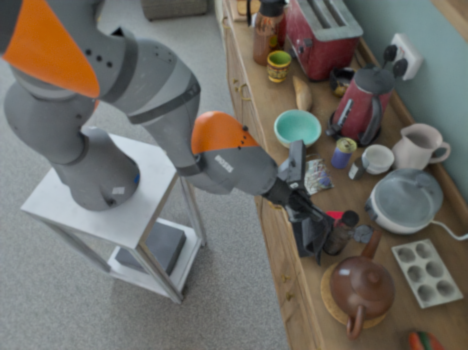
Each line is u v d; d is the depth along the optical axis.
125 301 1.723
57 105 0.728
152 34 2.974
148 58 0.477
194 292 1.739
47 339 1.636
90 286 1.770
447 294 0.832
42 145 0.768
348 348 0.781
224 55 2.786
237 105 1.977
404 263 0.856
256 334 1.623
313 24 1.151
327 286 0.849
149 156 1.153
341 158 1.009
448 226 0.940
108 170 0.958
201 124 0.634
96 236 1.009
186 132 0.554
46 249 1.890
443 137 1.009
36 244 1.909
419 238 0.923
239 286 1.749
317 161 0.960
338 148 0.985
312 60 1.192
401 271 0.875
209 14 3.121
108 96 0.479
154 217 1.056
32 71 0.418
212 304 1.704
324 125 1.155
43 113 0.717
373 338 0.791
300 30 1.247
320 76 1.235
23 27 0.373
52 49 0.396
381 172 1.023
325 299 0.832
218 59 2.760
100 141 0.920
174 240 1.630
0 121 2.444
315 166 0.986
